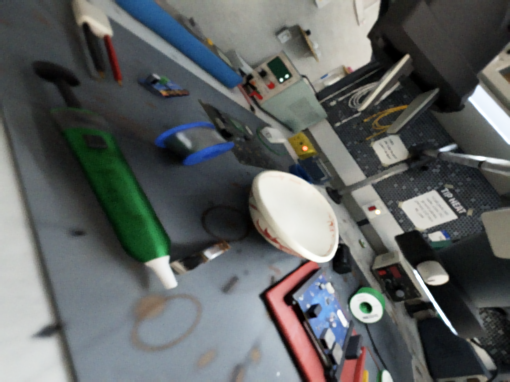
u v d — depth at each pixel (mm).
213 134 161
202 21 1244
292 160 464
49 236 83
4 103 95
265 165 312
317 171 496
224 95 342
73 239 88
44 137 101
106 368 76
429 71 146
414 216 607
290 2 1312
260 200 145
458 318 108
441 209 585
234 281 145
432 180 595
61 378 68
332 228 277
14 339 65
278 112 532
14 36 116
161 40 270
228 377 107
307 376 144
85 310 80
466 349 423
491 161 275
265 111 528
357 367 194
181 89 220
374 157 650
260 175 177
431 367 412
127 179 108
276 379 129
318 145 753
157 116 177
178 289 112
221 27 1312
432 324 534
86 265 87
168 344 94
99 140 105
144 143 149
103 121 116
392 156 632
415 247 116
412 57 141
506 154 420
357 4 1462
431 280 105
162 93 194
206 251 125
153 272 106
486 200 552
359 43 1823
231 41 1418
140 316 92
